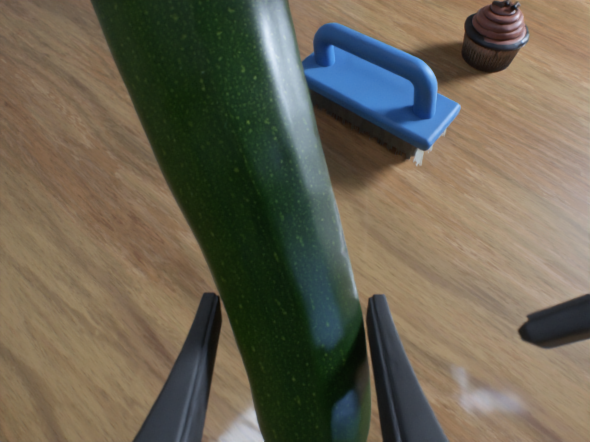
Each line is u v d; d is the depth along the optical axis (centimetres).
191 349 11.3
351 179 41.3
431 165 42.1
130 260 36.9
